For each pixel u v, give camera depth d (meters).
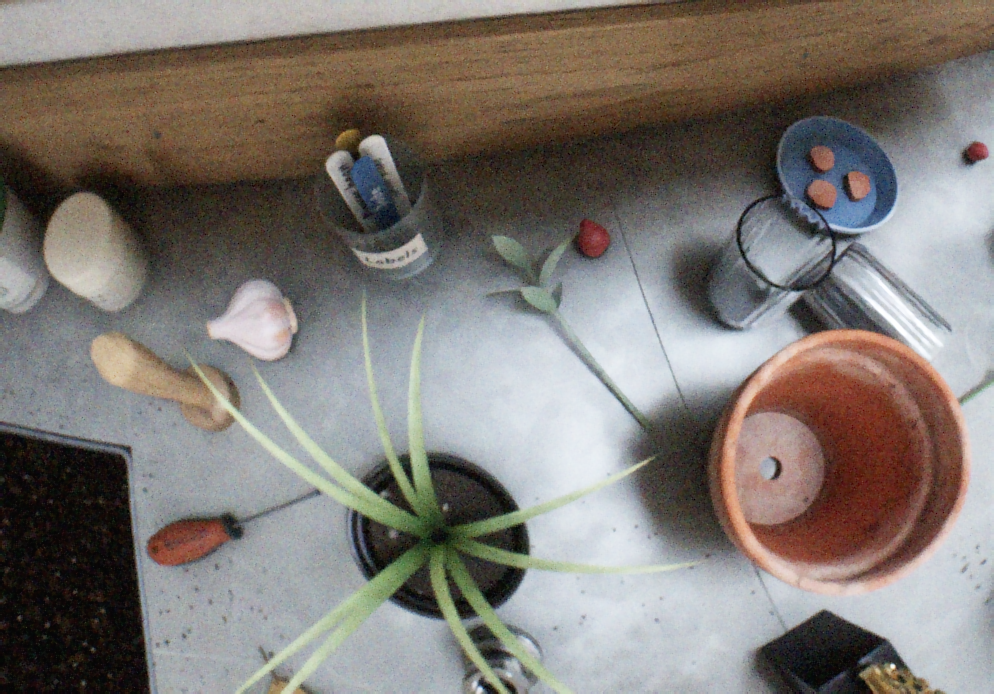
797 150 0.459
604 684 0.124
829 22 0.441
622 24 0.349
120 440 0.128
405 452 0.215
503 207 0.362
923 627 0.153
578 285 0.330
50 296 0.162
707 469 0.228
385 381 0.245
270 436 0.189
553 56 0.344
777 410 0.273
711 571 0.194
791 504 0.227
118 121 0.225
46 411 0.103
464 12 0.321
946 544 0.204
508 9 0.334
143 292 0.213
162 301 0.217
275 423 0.197
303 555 0.139
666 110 0.441
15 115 0.170
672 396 0.282
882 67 0.547
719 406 0.281
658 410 0.273
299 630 0.097
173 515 0.113
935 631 0.149
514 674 0.099
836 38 0.464
